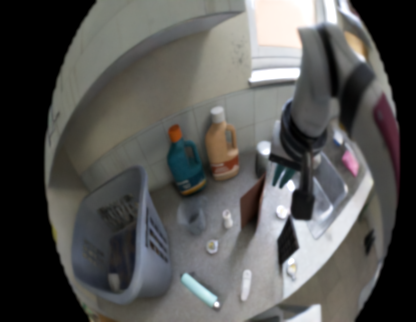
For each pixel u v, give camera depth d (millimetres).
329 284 737
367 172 458
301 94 101
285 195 549
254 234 476
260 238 462
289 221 314
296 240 275
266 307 303
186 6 121
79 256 210
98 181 518
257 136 717
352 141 652
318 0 336
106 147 460
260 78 516
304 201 110
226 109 577
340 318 352
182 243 493
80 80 92
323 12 393
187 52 402
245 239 471
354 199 414
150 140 536
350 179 492
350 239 894
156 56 368
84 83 102
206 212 569
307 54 64
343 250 873
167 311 318
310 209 108
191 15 132
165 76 424
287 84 581
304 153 125
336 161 591
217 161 585
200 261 442
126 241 391
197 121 567
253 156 728
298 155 142
